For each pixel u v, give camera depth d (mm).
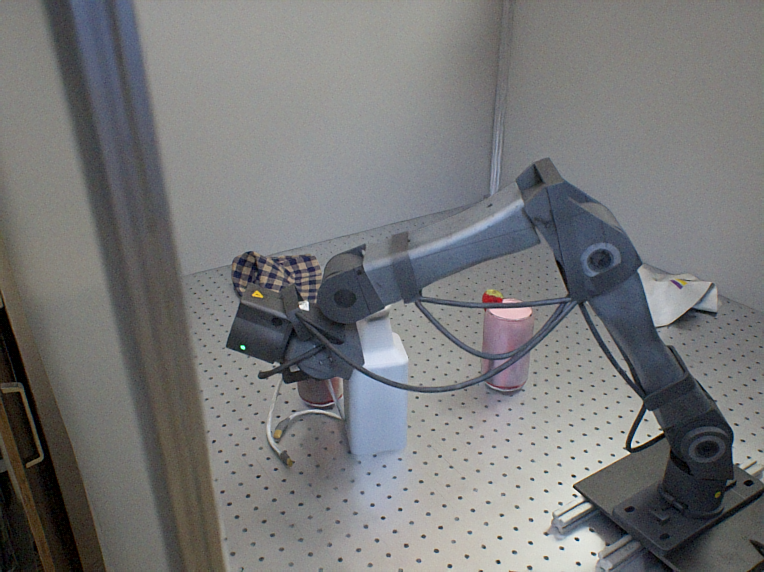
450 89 1625
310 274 1437
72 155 225
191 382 271
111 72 216
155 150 228
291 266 1457
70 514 1626
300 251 1546
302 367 731
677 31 1281
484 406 1037
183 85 1287
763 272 1259
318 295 691
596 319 1264
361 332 878
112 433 369
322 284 685
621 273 646
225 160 1388
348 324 836
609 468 877
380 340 883
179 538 299
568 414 1017
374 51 1476
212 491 298
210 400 1054
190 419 277
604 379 1095
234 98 1349
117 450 369
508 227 643
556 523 819
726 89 1230
